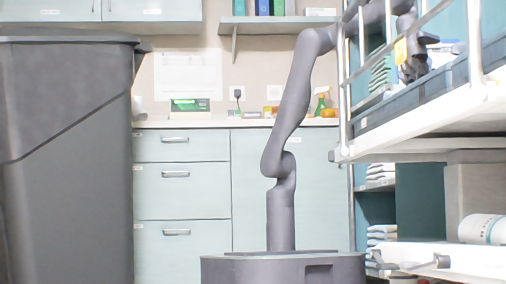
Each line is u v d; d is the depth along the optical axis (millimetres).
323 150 4586
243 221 4521
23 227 3649
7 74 3621
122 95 3869
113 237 3828
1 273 3812
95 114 3807
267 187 4546
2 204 3729
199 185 4518
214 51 5186
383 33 4397
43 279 3676
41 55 3688
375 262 4131
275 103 5195
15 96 3630
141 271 4457
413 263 2307
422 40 2802
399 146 2726
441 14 3535
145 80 5143
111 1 4823
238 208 4524
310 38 3007
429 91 2203
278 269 2886
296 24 4978
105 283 3804
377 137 2600
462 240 2485
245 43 5210
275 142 3112
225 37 5203
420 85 2279
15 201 3646
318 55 3046
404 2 2866
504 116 1992
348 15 2785
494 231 2242
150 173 4502
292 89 3061
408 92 2392
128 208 3873
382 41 4444
